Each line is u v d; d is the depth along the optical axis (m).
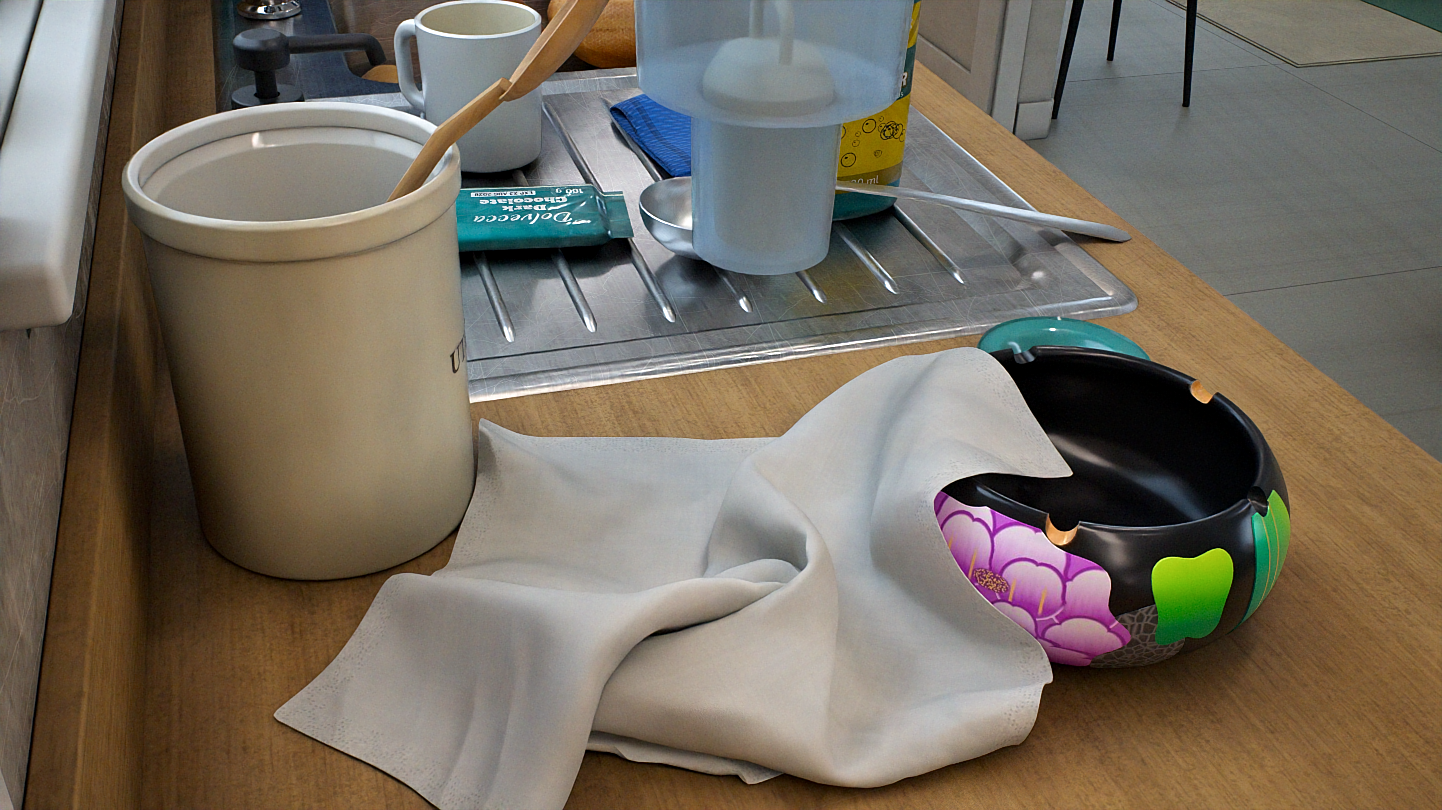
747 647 0.492
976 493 0.521
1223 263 2.921
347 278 0.513
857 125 0.861
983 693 0.505
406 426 0.559
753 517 0.560
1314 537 0.625
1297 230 3.071
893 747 0.492
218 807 0.478
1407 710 0.535
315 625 0.557
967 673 0.535
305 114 0.592
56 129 0.511
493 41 0.893
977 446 0.544
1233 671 0.550
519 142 0.940
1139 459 0.631
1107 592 0.501
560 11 0.537
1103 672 0.547
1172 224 3.078
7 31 0.602
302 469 0.548
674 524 0.617
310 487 0.553
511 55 0.904
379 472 0.560
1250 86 3.864
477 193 0.884
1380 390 2.503
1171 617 0.506
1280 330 2.682
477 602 0.507
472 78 0.904
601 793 0.488
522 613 0.490
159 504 0.621
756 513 0.558
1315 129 3.598
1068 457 0.640
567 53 0.506
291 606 0.566
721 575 0.545
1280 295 2.805
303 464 0.547
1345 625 0.575
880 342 0.758
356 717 0.513
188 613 0.561
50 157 0.489
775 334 0.762
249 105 0.658
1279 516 0.529
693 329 0.777
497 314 0.781
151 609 0.562
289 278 0.505
